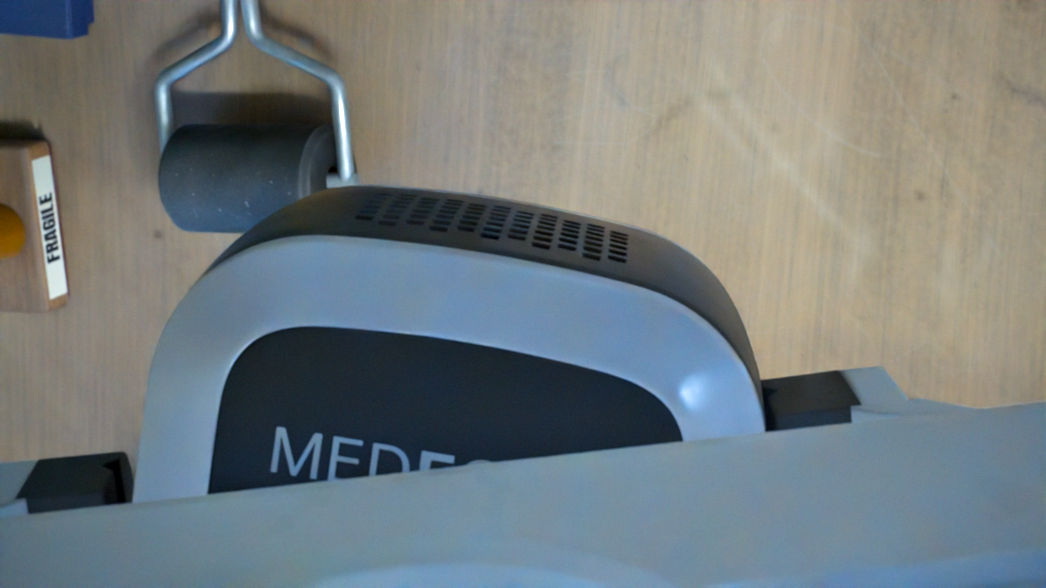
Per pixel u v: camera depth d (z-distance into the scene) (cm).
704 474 18.1
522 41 59.6
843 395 23.0
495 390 21.2
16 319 69.1
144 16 64.3
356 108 62.2
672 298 21.8
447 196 24.7
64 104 66.2
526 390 21.2
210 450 21.4
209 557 17.4
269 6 62.5
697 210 58.8
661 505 17.5
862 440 18.5
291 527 17.9
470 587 12.9
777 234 58.0
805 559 16.1
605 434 21.2
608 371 21.1
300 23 62.2
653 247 23.7
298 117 63.0
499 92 60.2
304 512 18.2
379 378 21.2
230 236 65.0
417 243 21.8
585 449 21.2
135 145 65.6
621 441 21.2
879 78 55.8
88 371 68.5
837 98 56.4
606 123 59.2
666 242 24.8
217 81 63.8
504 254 21.8
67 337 68.5
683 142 58.4
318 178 60.5
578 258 22.1
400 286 21.3
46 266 66.4
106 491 22.7
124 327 67.5
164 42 64.2
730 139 57.9
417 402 21.2
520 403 21.2
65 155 66.7
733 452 18.6
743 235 58.4
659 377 21.1
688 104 58.1
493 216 23.4
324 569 13.1
